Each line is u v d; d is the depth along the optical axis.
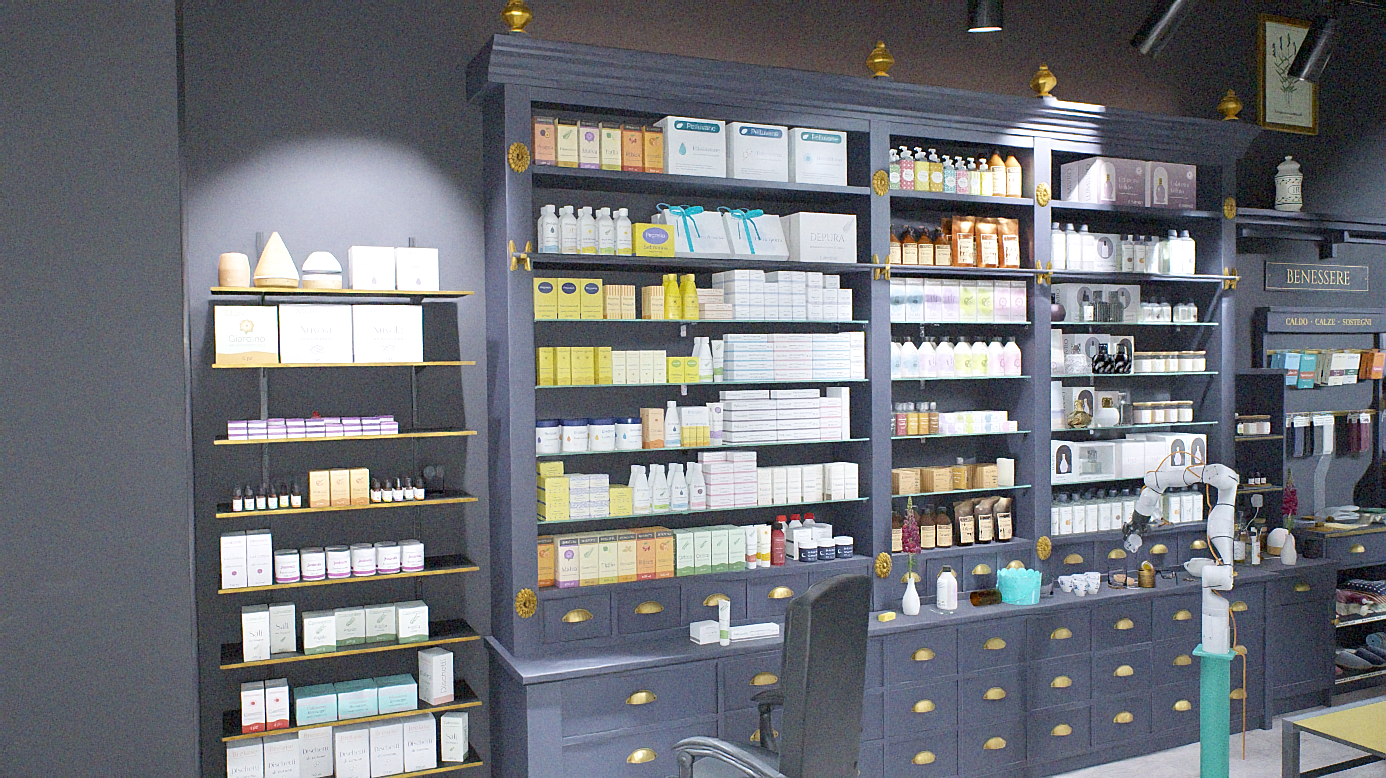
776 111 4.161
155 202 2.929
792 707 3.051
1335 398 6.066
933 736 4.285
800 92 4.149
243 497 3.713
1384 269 6.256
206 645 3.674
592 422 3.946
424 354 3.960
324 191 3.801
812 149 4.261
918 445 4.849
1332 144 6.039
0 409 2.789
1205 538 5.210
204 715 3.676
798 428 4.274
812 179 4.264
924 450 4.864
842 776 3.343
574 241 3.864
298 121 3.759
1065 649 4.565
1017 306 4.726
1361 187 6.153
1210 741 4.007
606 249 3.911
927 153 4.834
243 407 3.706
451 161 3.985
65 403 2.850
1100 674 4.652
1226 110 5.162
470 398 4.035
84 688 2.884
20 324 2.803
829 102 4.232
